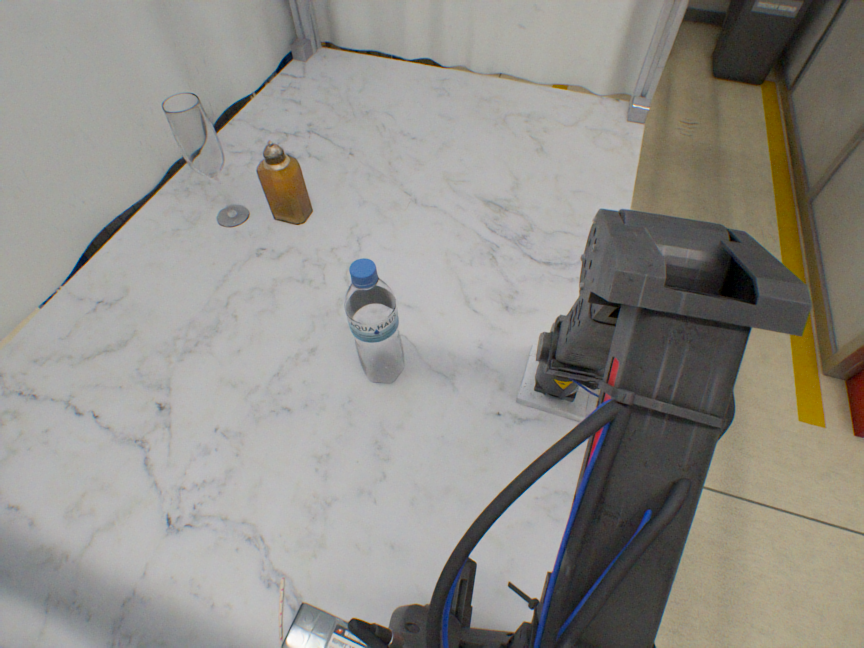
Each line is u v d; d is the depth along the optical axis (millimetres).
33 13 624
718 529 1265
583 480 228
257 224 836
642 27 949
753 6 2226
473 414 633
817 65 2136
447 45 1092
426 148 955
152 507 567
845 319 1502
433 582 521
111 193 825
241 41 997
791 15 2205
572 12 963
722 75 2516
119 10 735
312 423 627
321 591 517
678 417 226
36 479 586
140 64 800
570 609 254
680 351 220
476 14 1020
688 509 232
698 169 2109
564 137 973
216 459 600
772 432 1417
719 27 2879
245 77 1044
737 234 270
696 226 272
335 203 865
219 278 768
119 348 694
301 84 1095
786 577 1197
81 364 679
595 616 251
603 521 241
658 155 2165
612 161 929
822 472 1347
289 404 642
